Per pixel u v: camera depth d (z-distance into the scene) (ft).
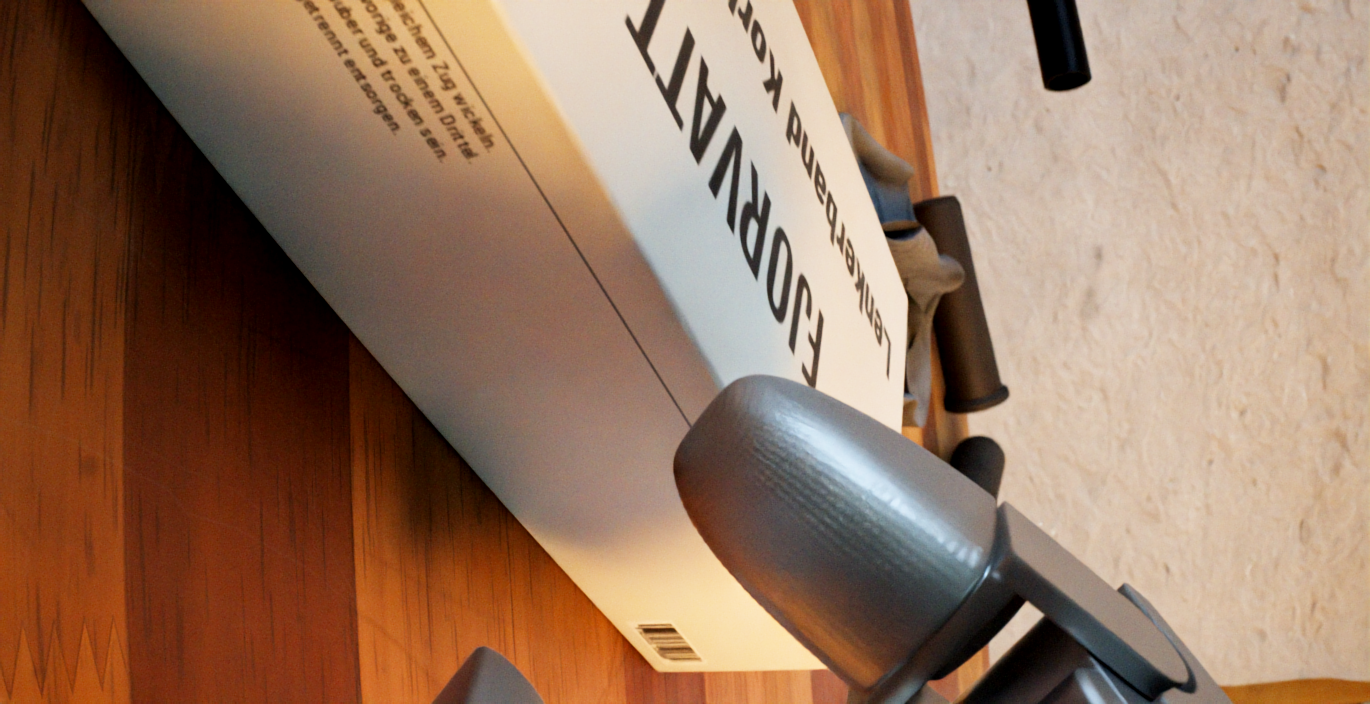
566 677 0.666
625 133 0.444
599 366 0.508
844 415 0.349
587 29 0.426
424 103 0.406
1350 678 2.391
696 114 0.523
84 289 0.390
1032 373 3.020
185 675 0.405
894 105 1.973
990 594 0.321
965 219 3.177
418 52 0.388
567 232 0.444
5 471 0.346
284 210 0.470
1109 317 2.906
